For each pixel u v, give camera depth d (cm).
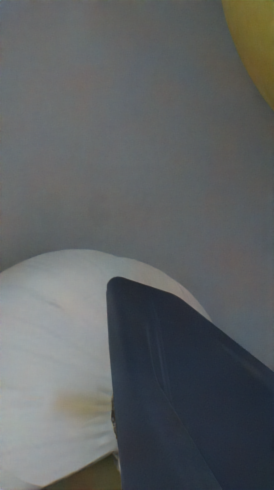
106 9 15.3
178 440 11.1
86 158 16.9
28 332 14.8
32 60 15.4
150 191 17.8
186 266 19.2
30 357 14.6
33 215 17.2
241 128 17.7
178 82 16.6
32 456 14.1
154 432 11.5
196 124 17.3
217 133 17.6
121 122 16.7
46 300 15.2
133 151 17.1
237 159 18.1
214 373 14.0
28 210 17.1
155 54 16.1
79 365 14.6
